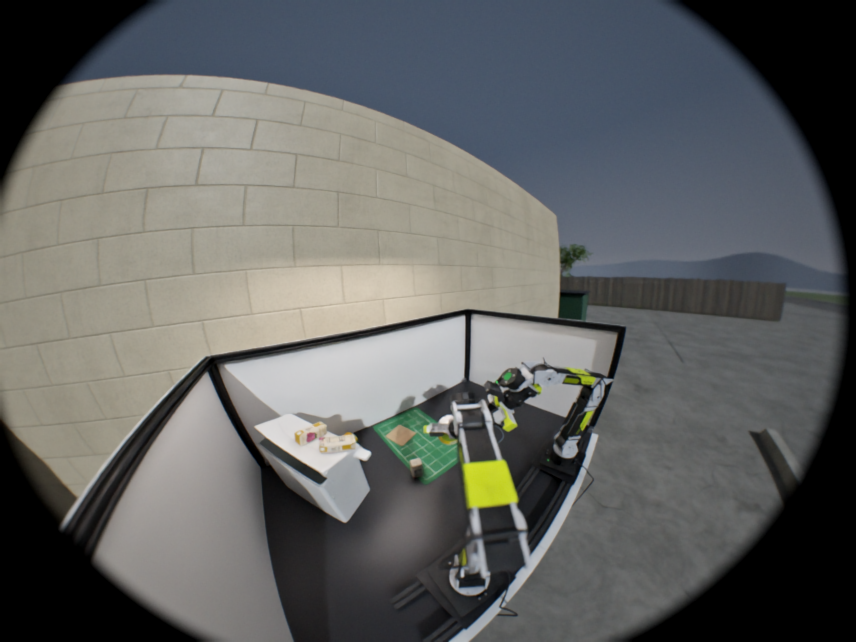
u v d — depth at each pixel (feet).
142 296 1.238
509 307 5.810
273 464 1.428
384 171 2.924
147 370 1.268
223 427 1.395
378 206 2.966
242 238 1.917
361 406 2.845
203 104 1.079
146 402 1.209
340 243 2.699
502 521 0.471
